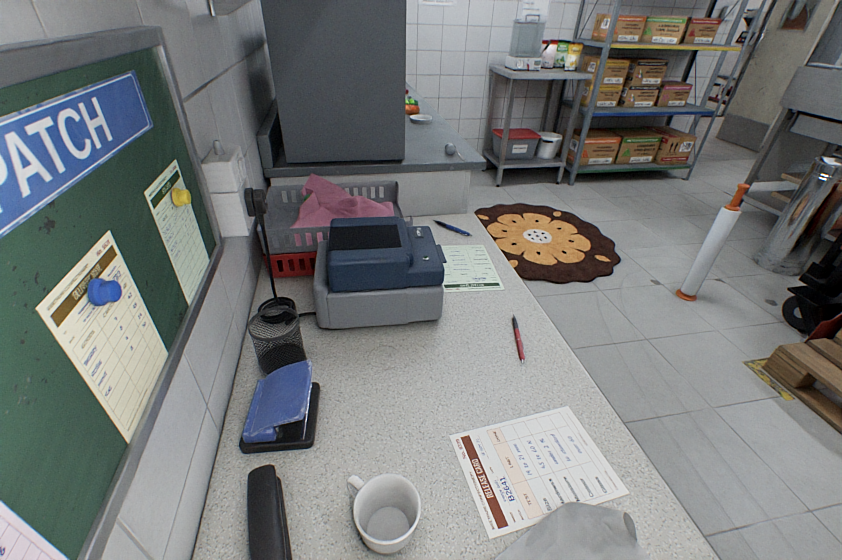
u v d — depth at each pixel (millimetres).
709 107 6799
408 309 775
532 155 3454
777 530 1212
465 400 659
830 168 2103
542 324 824
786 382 1678
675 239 2760
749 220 3060
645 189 3524
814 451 1439
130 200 370
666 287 2271
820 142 2885
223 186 628
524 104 3547
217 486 529
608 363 1764
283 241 875
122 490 309
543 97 3545
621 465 573
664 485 551
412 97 2007
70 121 294
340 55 997
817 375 1561
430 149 1296
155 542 391
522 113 3589
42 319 252
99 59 329
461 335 788
